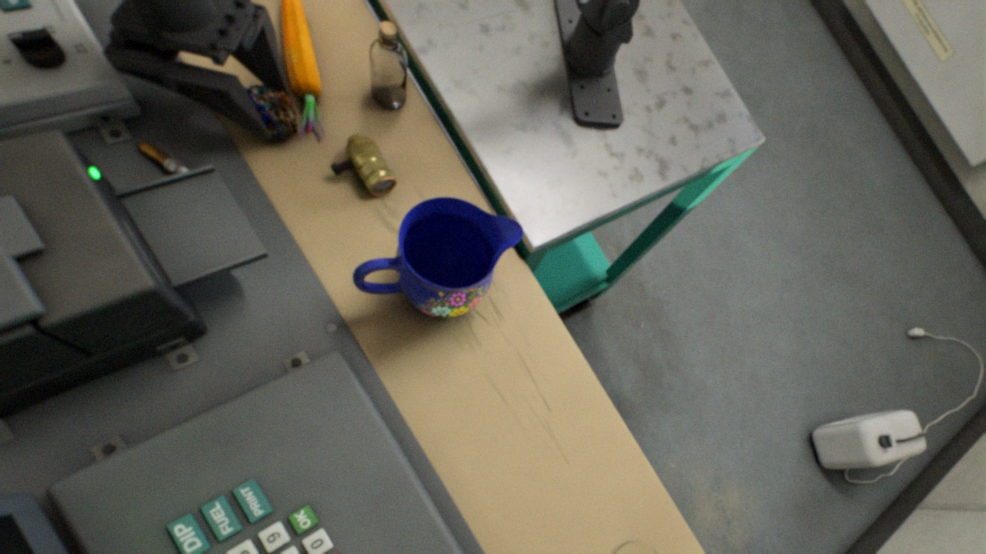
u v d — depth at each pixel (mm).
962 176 2045
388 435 513
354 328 561
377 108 632
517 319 626
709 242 1703
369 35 652
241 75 588
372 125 625
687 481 1466
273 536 458
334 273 569
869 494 1666
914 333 1871
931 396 1862
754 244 1765
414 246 569
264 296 537
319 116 606
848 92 2121
